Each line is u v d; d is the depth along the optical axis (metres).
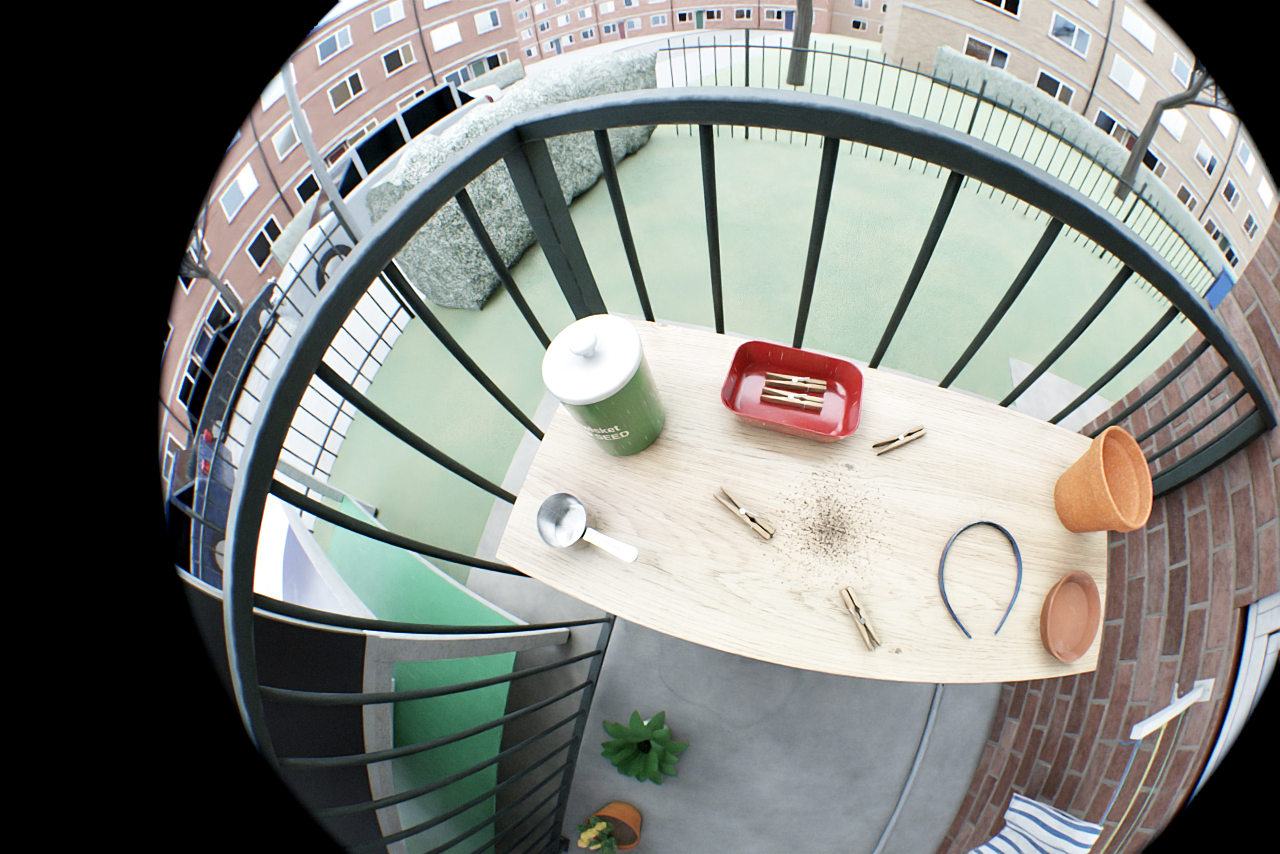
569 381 0.287
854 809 0.684
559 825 0.551
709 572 0.342
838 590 0.333
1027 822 0.203
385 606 0.730
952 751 0.753
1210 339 0.157
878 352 0.462
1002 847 0.198
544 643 0.809
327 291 0.129
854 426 0.374
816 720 0.860
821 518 0.365
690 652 0.965
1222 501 0.247
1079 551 0.329
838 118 0.204
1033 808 0.224
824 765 0.781
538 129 0.243
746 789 0.745
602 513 0.367
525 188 0.319
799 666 0.299
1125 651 0.412
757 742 0.829
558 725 0.625
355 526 0.190
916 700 0.865
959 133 0.198
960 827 0.530
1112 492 0.315
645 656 0.954
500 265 0.326
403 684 0.614
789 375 0.438
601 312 0.553
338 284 0.133
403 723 0.537
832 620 0.319
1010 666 0.277
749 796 0.732
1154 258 0.159
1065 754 0.396
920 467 0.389
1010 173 0.187
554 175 0.334
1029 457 0.392
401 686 0.608
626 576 0.338
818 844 0.614
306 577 0.265
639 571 0.341
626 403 0.314
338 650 0.191
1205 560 0.259
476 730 0.334
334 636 0.192
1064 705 0.523
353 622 0.169
